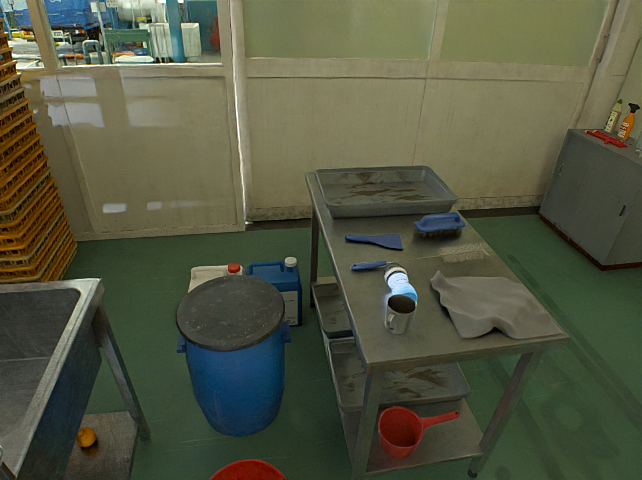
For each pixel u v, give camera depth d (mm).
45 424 854
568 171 3085
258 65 2591
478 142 3179
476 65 2825
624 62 2882
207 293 1603
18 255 2131
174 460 1614
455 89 2909
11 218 2021
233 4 2375
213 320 1479
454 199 1641
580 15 2757
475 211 3518
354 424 1570
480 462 1522
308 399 1886
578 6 2720
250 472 1373
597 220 2813
